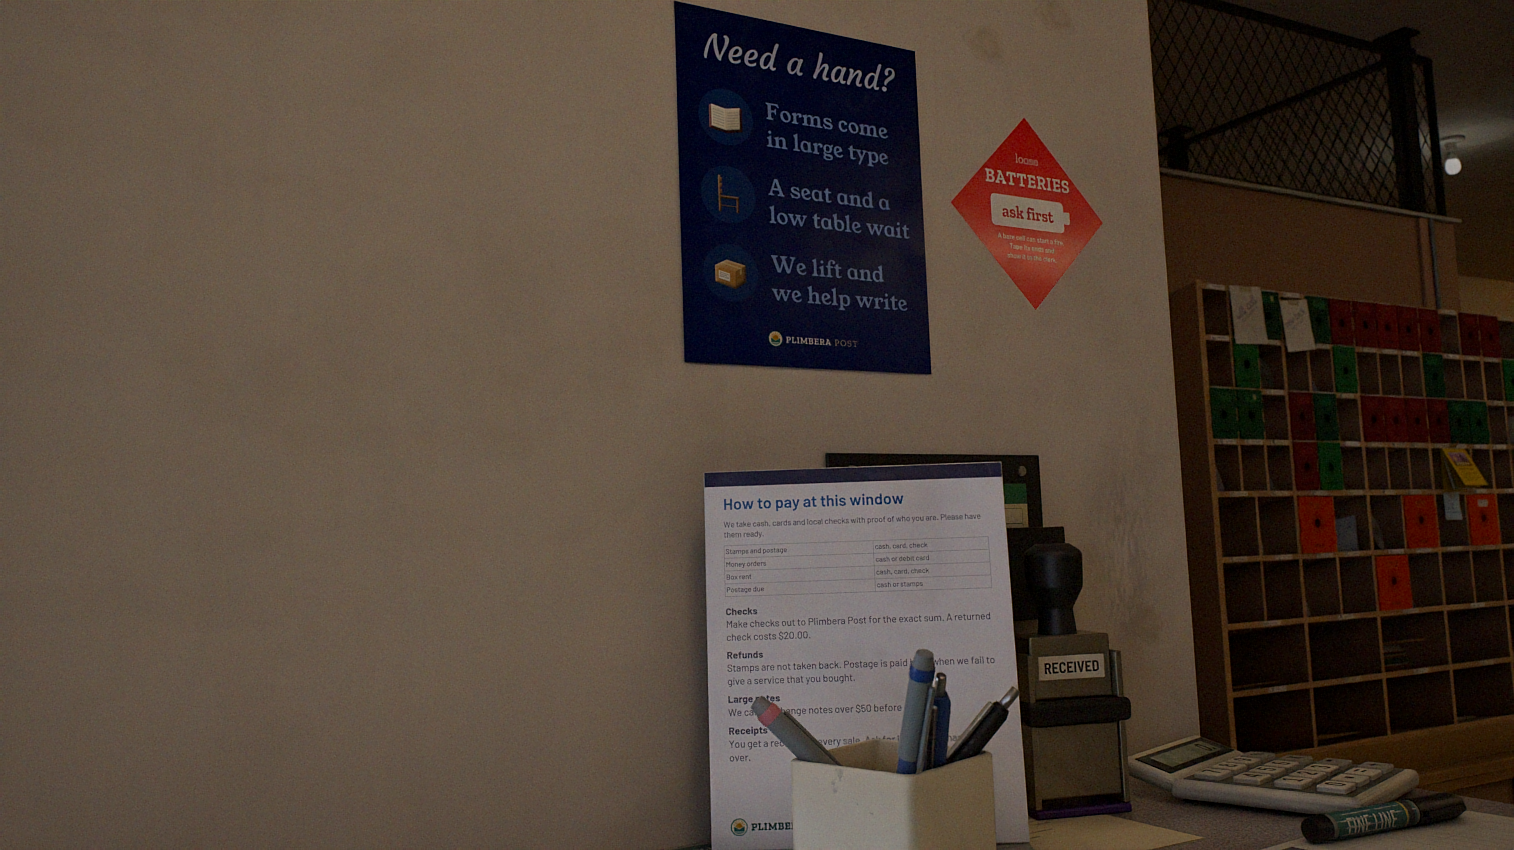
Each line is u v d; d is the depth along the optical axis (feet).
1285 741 10.085
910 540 2.531
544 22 2.617
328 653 2.259
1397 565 10.605
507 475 2.464
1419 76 15.253
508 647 2.425
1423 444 11.004
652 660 2.573
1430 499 10.945
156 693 2.115
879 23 3.066
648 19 2.742
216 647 2.169
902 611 2.500
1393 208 13.277
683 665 2.606
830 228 2.917
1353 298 12.860
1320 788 2.608
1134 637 3.255
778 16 2.917
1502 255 25.551
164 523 2.151
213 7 2.289
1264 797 2.648
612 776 2.501
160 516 2.149
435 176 2.461
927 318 3.029
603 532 2.551
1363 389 10.935
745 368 2.763
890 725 2.452
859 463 2.862
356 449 2.325
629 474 2.595
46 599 2.051
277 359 2.274
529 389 2.507
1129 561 3.277
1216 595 9.532
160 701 2.117
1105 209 3.383
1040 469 3.160
